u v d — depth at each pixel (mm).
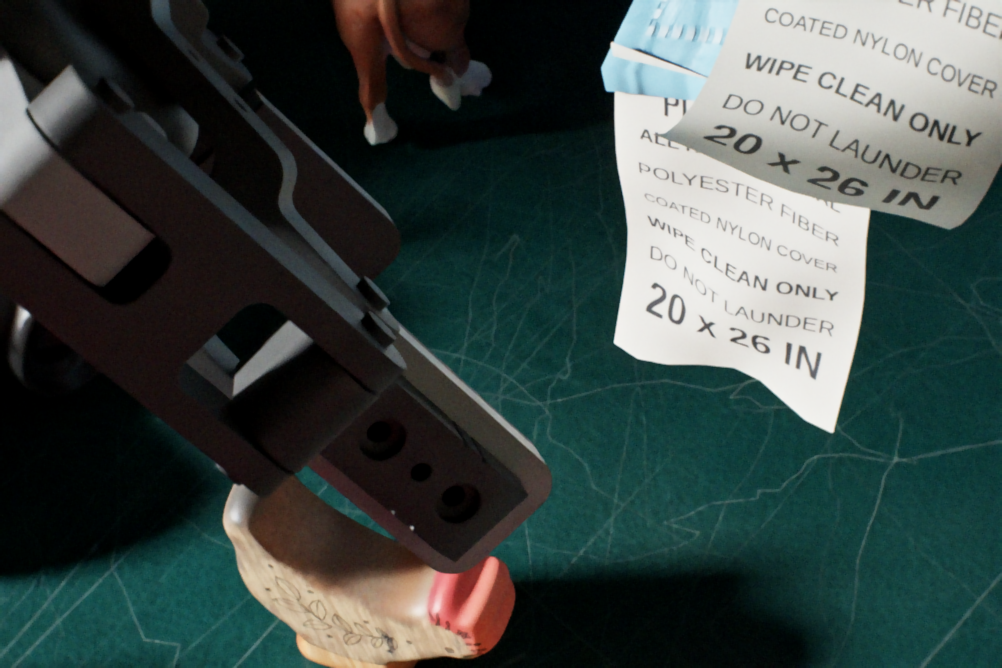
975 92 445
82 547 644
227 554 637
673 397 648
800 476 628
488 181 701
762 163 439
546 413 650
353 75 734
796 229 517
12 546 648
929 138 445
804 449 633
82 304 296
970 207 435
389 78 731
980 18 445
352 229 422
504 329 668
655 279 553
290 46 745
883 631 598
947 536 612
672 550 620
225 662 617
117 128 286
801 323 536
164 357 303
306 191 416
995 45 444
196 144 349
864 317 655
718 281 537
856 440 632
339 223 421
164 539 642
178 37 336
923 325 651
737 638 603
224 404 318
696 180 523
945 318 652
